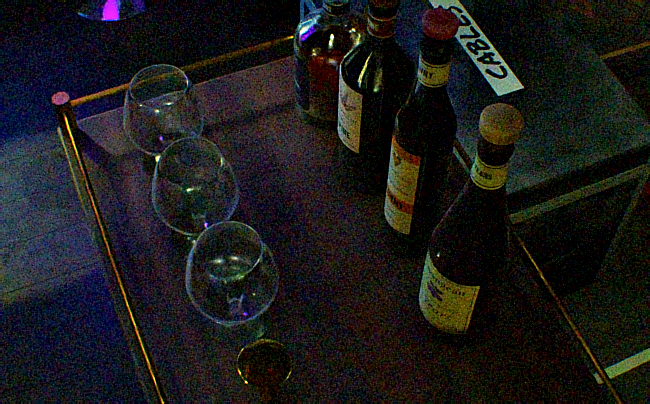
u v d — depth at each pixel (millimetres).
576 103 1645
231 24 2421
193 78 2305
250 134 1149
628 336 1883
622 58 2362
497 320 997
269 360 866
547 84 1672
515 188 1530
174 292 1015
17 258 1984
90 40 2386
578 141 1592
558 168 1556
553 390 947
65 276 1959
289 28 2413
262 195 1094
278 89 1195
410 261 1042
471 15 1778
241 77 1207
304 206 1085
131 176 1109
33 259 1983
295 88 1140
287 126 1158
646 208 2080
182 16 2440
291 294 1015
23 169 2131
